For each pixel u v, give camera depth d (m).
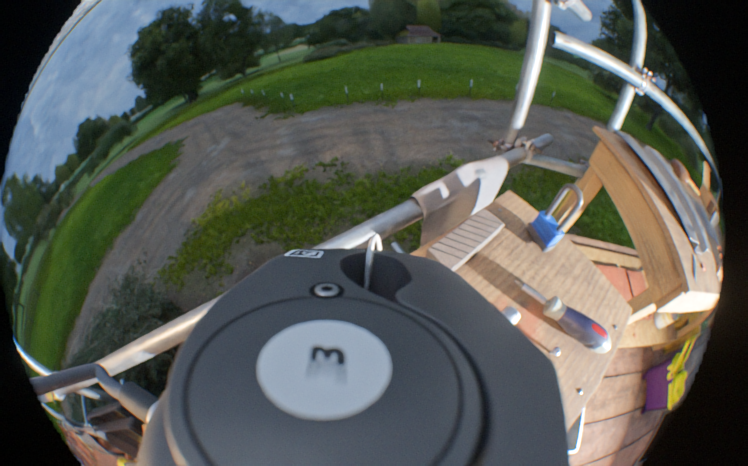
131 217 6.404
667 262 0.165
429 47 29.344
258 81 21.689
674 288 0.132
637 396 0.333
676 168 0.221
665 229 0.169
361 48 31.639
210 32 20.097
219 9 18.147
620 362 0.512
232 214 5.366
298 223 4.773
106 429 0.230
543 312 0.236
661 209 0.188
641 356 0.456
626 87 0.276
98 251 5.649
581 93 11.663
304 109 9.816
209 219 5.323
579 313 0.197
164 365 2.264
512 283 0.280
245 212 5.228
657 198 0.206
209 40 20.821
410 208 0.409
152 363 1.909
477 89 9.630
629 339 0.432
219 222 5.250
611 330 0.189
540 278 0.275
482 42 34.808
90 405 0.935
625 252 0.702
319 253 0.077
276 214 5.052
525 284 0.256
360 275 0.097
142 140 20.441
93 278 4.632
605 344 0.158
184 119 17.401
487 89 9.941
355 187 5.162
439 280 0.056
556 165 0.584
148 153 12.850
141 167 10.869
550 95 9.821
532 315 0.243
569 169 0.568
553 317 0.220
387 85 11.123
